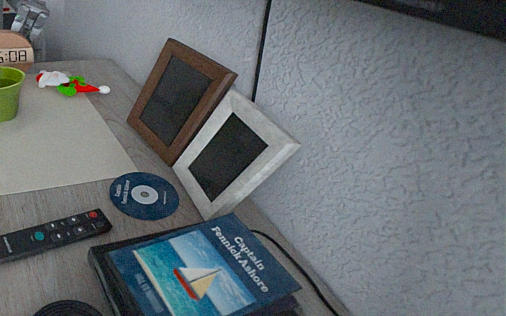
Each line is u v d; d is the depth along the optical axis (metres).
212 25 0.541
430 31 0.246
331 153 0.376
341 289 0.384
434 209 0.271
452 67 0.237
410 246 0.296
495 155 0.220
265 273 0.323
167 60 0.563
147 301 0.300
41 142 0.625
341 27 0.325
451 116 0.245
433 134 0.262
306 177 0.421
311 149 0.405
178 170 0.555
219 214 0.455
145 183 0.545
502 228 0.222
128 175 0.558
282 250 0.438
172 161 0.571
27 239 0.432
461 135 0.241
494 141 0.219
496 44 0.206
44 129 0.660
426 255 0.282
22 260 0.426
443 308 0.269
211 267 0.331
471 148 0.235
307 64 0.382
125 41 0.903
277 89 0.441
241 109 0.423
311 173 0.412
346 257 0.374
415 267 0.293
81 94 0.783
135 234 0.466
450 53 0.236
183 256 0.342
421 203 0.281
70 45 1.452
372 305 0.343
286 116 0.436
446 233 0.262
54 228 0.446
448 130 0.250
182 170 0.547
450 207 0.257
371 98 0.313
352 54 0.322
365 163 0.334
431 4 0.180
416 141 0.278
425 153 0.272
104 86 0.774
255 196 0.533
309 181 0.417
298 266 0.415
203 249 0.350
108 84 0.840
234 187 0.428
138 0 0.771
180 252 0.346
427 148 0.269
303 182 0.428
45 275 0.409
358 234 0.354
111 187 0.535
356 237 0.357
